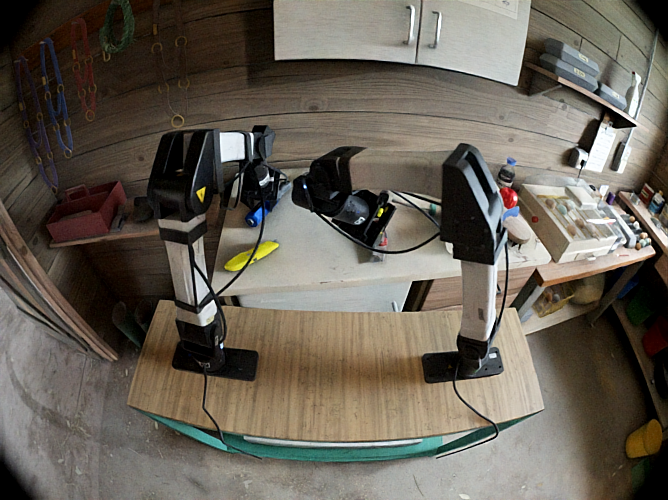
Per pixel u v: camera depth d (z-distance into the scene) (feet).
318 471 3.451
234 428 1.580
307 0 1.582
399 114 3.080
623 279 3.989
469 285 1.416
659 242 3.102
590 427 3.310
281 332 2.120
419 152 1.285
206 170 1.290
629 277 3.804
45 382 3.509
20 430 2.430
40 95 1.819
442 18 1.723
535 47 2.359
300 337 2.098
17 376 3.284
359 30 1.807
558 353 4.660
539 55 2.432
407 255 2.469
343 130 3.168
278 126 3.031
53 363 3.895
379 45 1.911
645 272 4.525
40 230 2.588
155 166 1.232
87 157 2.701
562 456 3.076
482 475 3.207
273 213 2.815
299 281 2.247
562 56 1.999
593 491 2.263
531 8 1.959
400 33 1.836
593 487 2.329
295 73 2.615
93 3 1.362
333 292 2.520
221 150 1.518
